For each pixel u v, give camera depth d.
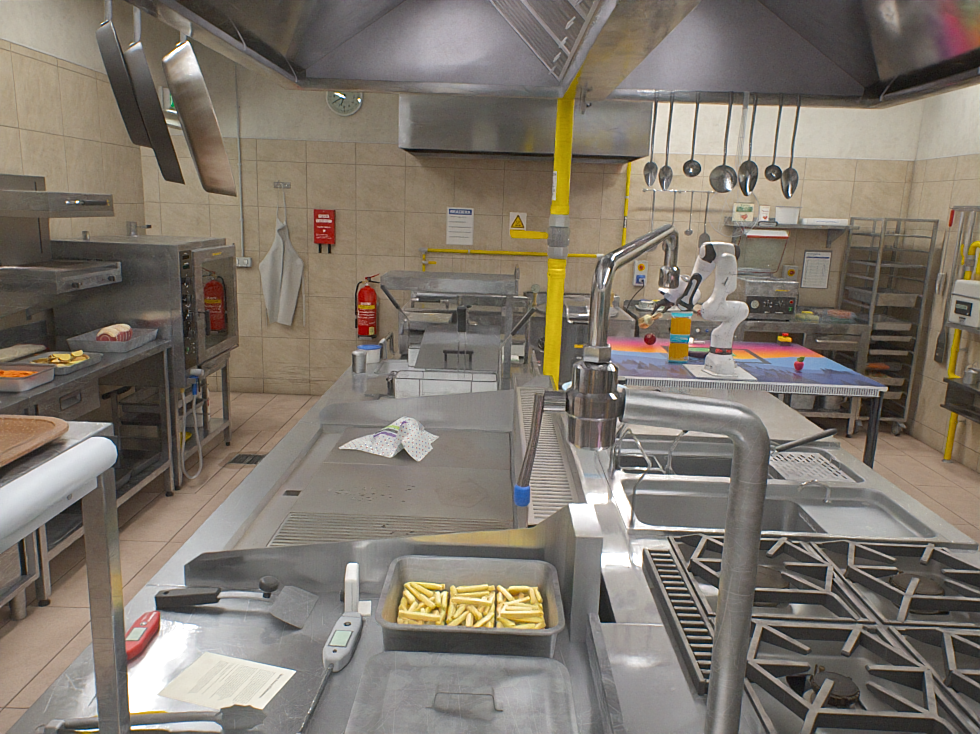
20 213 3.436
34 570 3.076
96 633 0.828
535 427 0.795
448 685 1.119
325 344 6.604
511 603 1.421
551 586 1.426
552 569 1.479
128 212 5.119
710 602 1.755
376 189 6.321
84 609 3.148
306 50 2.873
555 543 1.537
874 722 1.239
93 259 4.144
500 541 1.538
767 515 2.325
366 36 3.048
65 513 3.542
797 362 4.292
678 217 6.332
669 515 2.330
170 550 3.688
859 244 6.357
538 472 1.827
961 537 1.990
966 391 5.316
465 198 6.325
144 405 4.362
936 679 1.393
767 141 6.203
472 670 1.202
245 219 6.389
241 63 2.533
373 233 6.397
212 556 1.554
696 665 1.357
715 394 3.392
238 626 1.427
